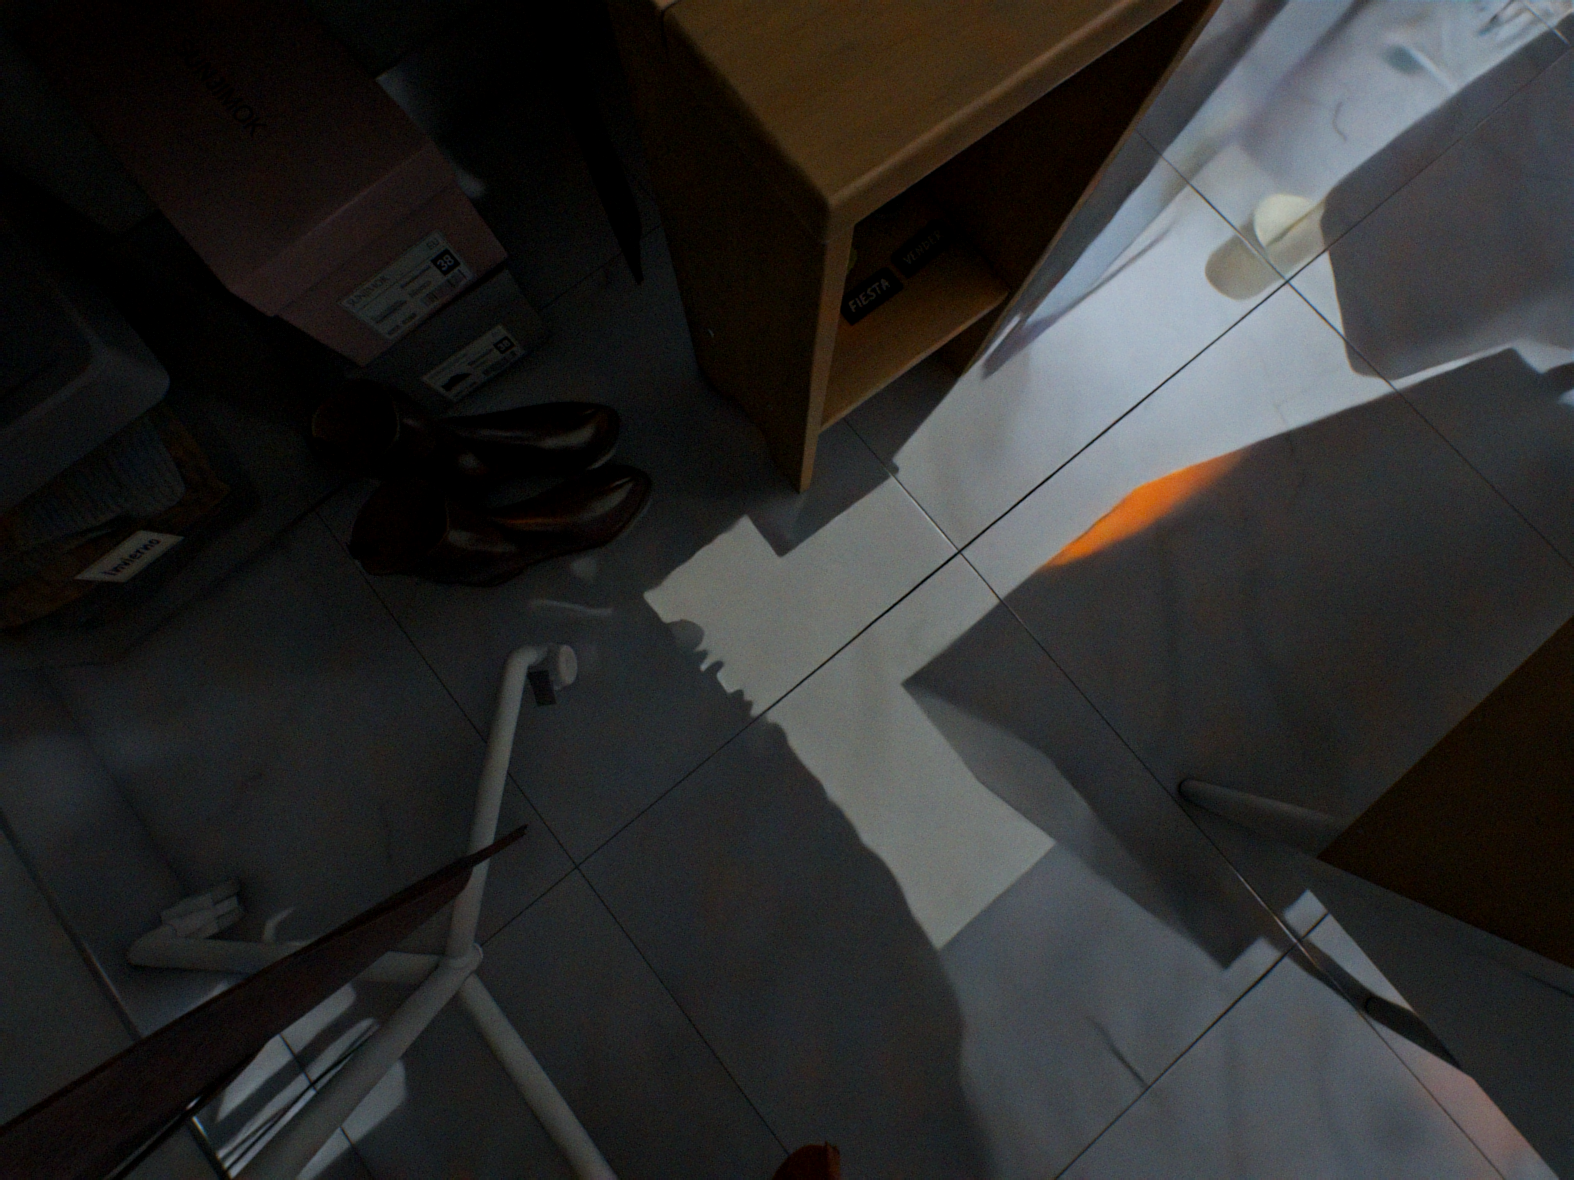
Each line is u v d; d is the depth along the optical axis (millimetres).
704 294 396
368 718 544
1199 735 550
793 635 559
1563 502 586
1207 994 520
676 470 579
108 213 504
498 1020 424
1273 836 450
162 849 526
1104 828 538
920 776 542
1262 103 644
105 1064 130
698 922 523
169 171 365
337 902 522
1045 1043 513
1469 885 303
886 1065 509
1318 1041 516
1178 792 543
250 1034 175
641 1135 499
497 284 490
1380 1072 513
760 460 582
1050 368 599
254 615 555
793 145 160
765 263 271
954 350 569
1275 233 622
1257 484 585
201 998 478
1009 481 582
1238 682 558
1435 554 577
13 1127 115
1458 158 637
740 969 518
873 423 588
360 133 370
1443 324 611
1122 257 617
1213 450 589
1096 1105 507
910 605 564
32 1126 122
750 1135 500
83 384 338
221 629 553
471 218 432
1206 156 634
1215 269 616
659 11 167
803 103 162
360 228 380
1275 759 548
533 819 533
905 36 165
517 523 475
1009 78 164
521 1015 511
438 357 518
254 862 525
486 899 523
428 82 576
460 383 563
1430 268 619
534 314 551
